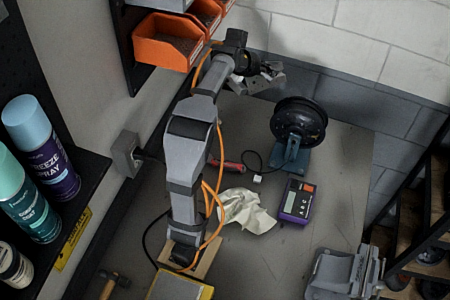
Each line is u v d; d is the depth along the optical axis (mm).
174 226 802
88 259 856
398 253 1322
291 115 1033
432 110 1154
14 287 456
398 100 1188
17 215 436
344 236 984
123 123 911
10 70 451
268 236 989
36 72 511
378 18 984
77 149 635
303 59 1219
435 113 1158
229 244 974
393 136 1327
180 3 653
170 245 956
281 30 1158
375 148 1416
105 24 695
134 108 949
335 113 1355
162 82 1079
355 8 991
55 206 561
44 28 523
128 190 1006
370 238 1787
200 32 824
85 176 599
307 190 1035
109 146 871
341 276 825
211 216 1027
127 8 710
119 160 902
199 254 934
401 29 978
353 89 1234
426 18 910
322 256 878
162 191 1075
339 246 966
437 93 1093
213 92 726
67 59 613
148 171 1117
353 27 1046
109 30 717
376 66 1122
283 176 1111
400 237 1366
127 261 935
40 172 493
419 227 1390
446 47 949
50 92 562
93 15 644
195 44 835
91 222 873
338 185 1091
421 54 1011
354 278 784
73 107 678
